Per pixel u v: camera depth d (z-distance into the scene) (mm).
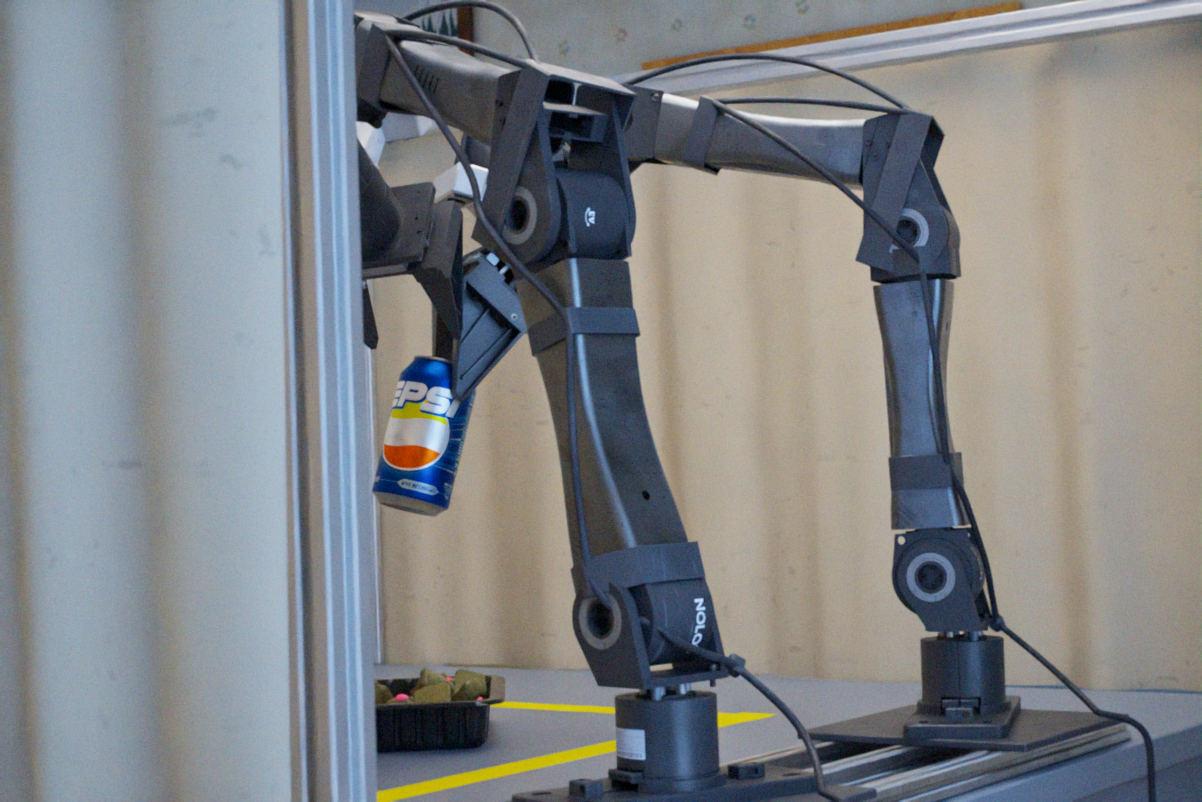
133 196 1034
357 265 1015
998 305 2200
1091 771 1663
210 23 991
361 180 1603
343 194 1010
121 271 1044
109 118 1048
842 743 1663
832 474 2305
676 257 2429
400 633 2645
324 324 995
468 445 2612
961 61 2222
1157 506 2110
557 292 1394
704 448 2406
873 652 2269
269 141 977
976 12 3651
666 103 1747
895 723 1706
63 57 1055
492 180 1417
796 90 2337
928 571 1678
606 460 1372
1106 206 2132
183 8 998
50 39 1057
